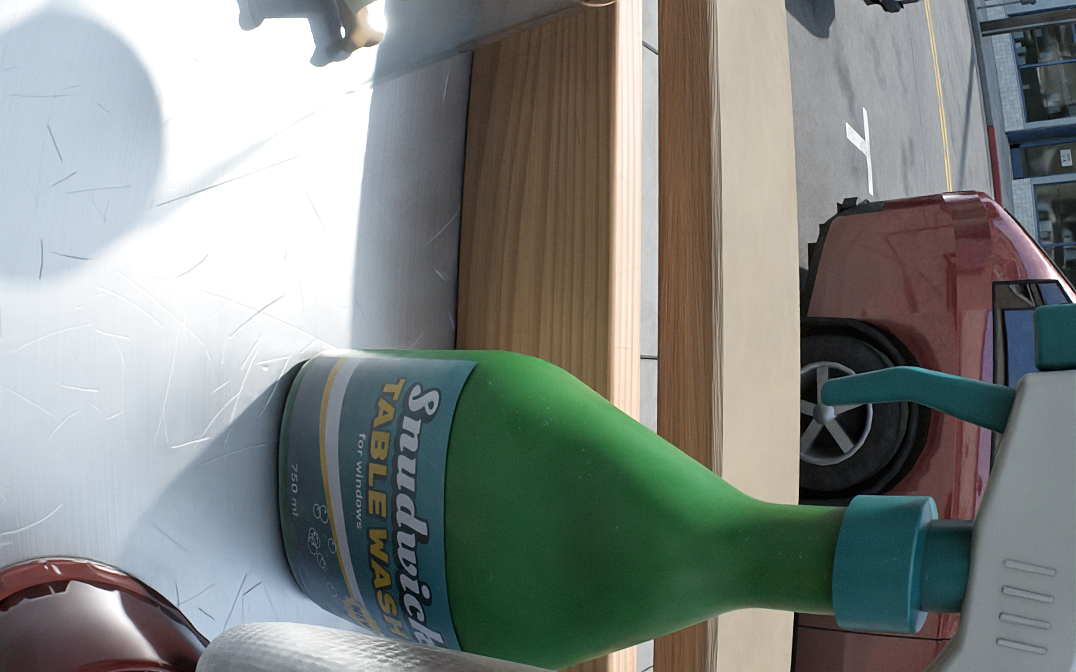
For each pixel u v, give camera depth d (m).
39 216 0.185
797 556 0.159
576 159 0.317
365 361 0.246
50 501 0.177
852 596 0.147
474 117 0.357
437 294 0.337
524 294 0.323
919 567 0.144
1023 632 0.128
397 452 0.215
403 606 0.208
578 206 0.313
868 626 0.148
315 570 0.236
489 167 0.346
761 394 0.401
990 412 0.146
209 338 0.239
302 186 0.279
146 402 0.214
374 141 0.312
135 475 0.206
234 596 0.230
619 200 0.306
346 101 0.300
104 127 0.207
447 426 0.207
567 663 0.192
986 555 0.136
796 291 0.457
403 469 0.212
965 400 0.149
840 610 0.149
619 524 0.178
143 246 0.219
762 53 0.447
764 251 0.419
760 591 0.163
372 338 0.303
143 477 0.209
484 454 0.199
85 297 0.198
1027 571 0.130
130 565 0.197
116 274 0.209
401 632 0.213
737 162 0.399
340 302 0.291
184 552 0.217
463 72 0.362
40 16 0.183
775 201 0.440
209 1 0.243
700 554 0.169
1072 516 0.127
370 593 0.217
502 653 0.192
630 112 0.319
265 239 0.263
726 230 0.380
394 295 0.316
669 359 0.378
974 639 0.133
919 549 0.145
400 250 0.321
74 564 0.175
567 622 0.184
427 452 0.208
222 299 0.245
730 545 0.168
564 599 0.184
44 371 0.183
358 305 0.299
